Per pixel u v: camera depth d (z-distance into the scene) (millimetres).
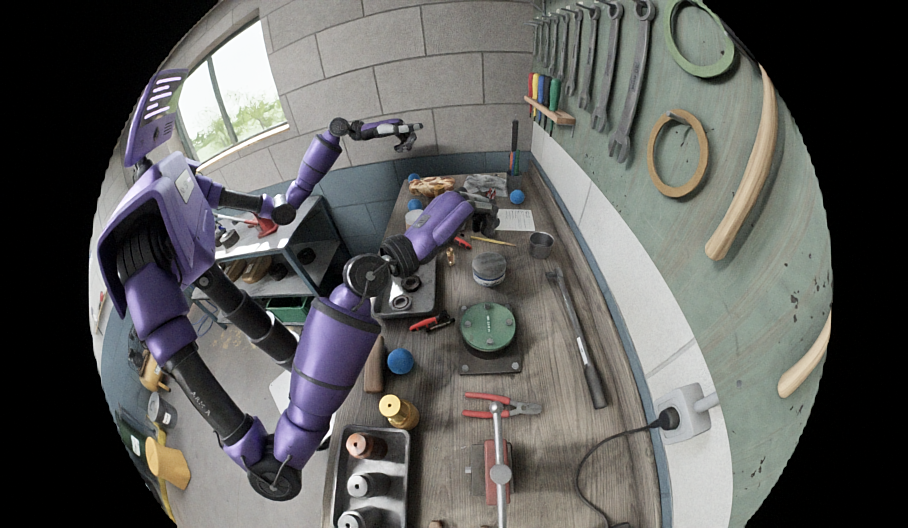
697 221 245
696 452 236
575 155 612
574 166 706
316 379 357
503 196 1068
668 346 354
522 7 640
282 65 748
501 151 1197
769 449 79
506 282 740
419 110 1029
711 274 229
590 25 342
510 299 698
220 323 1694
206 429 1138
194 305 2003
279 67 751
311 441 361
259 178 1216
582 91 460
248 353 1599
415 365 587
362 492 317
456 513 370
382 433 473
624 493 347
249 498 882
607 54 320
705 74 135
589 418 468
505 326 561
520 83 924
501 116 1054
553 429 464
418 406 520
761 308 146
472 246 858
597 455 414
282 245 1044
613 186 453
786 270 107
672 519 219
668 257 315
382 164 1241
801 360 64
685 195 260
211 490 820
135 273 182
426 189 1049
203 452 1007
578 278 720
